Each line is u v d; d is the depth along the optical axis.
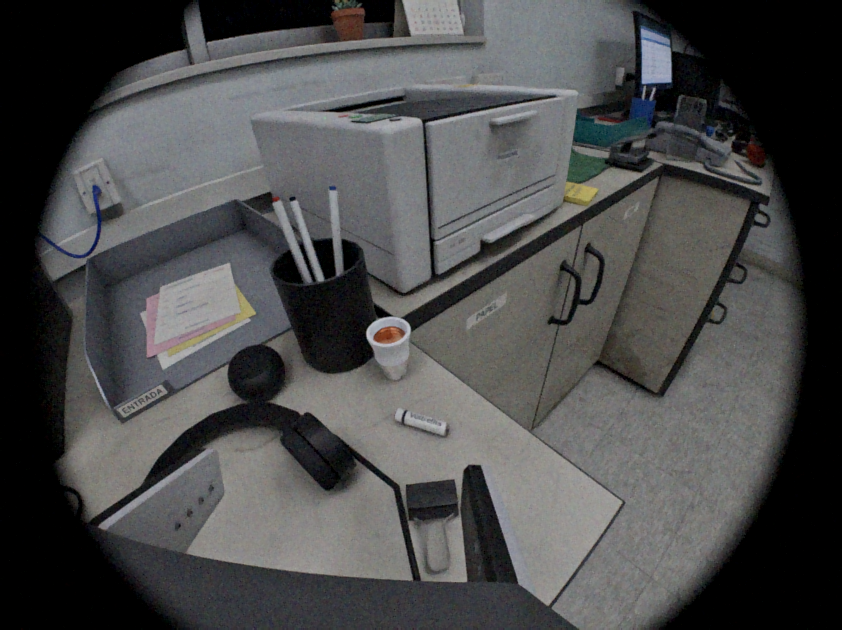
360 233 0.401
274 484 0.239
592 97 1.259
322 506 0.225
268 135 0.470
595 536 0.195
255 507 0.226
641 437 1.010
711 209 0.739
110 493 0.232
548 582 0.179
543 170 0.469
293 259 0.308
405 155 0.309
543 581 0.180
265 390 0.288
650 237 0.892
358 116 0.337
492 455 0.245
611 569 0.746
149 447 0.266
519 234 0.508
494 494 0.095
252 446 0.264
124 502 0.078
